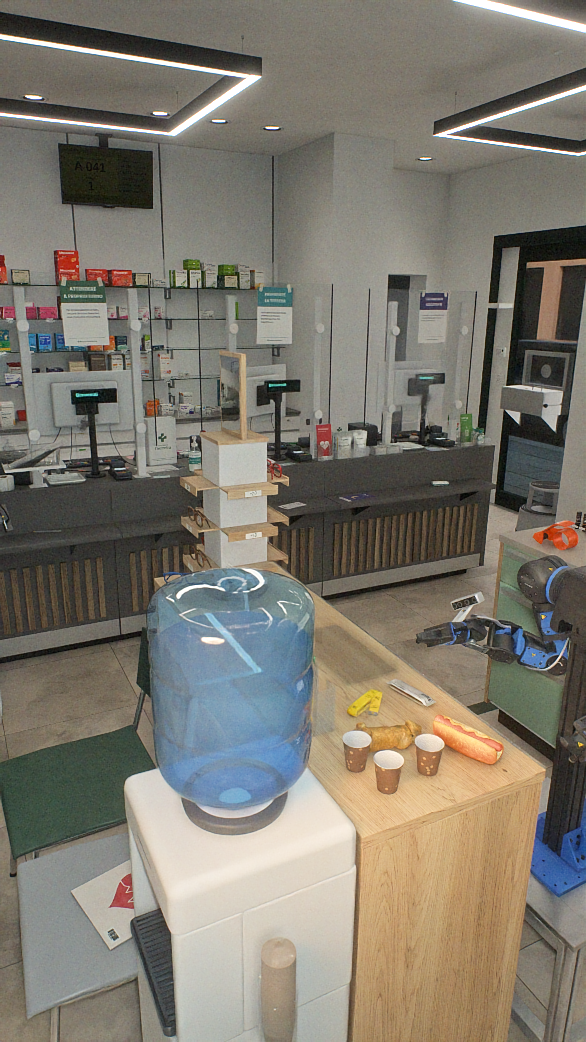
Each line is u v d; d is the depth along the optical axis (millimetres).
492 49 3390
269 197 5927
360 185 5242
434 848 1279
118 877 1732
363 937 1259
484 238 6328
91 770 2138
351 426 4514
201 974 1101
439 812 1258
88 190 5214
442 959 1383
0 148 4980
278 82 3927
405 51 3428
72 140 5165
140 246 5576
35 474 3464
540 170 5669
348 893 1202
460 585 4760
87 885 1708
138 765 2164
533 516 5644
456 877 1332
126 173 5250
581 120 4658
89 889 1696
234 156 5708
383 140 5226
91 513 3586
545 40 3268
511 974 1510
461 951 1405
